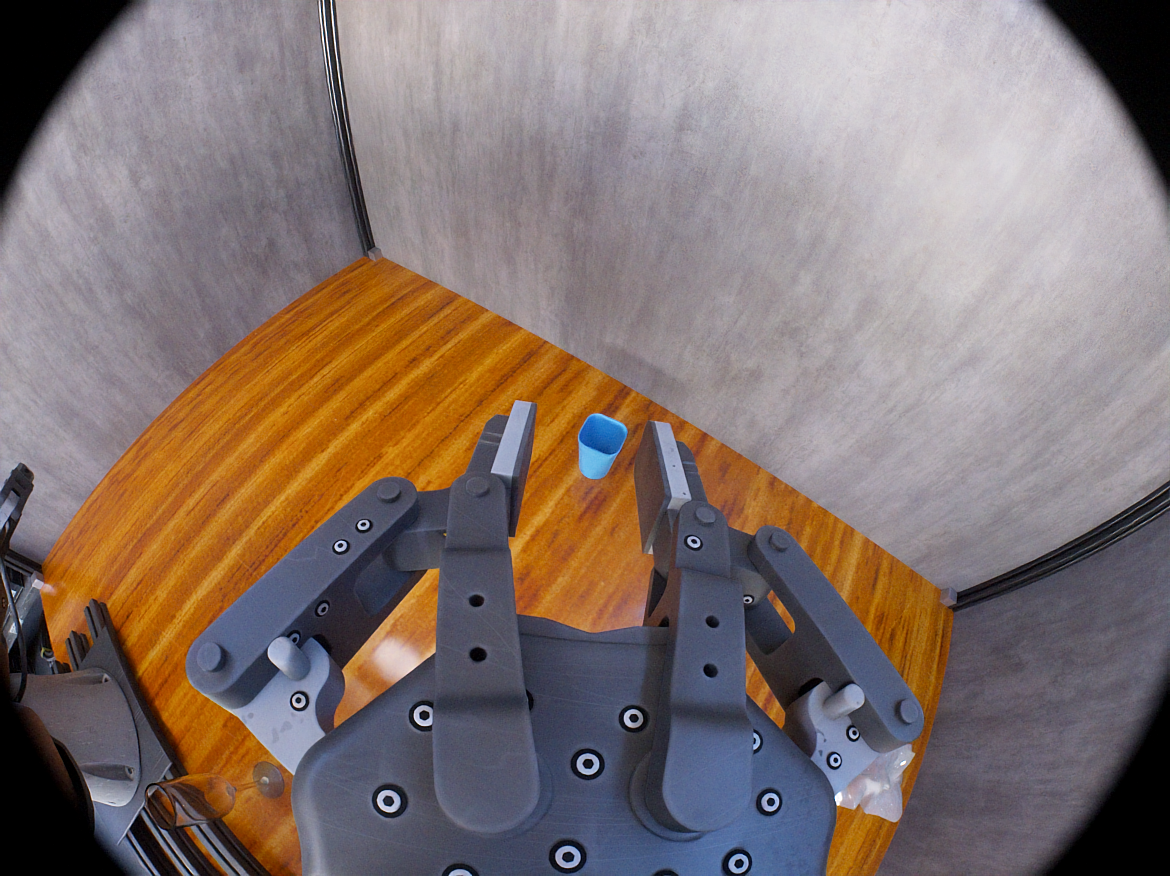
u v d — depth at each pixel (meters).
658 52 0.298
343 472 0.574
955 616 0.532
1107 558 0.228
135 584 0.374
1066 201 0.142
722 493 0.642
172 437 0.542
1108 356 0.176
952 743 0.346
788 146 0.311
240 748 0.305
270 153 0.511
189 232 0.454
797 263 0.403
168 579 0.403
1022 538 0.380
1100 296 0.158
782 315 0.464
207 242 0.503
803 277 0.410
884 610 0.543
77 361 0.325
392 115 0.541
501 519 0.075
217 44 0.252
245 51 0.308
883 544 0.605
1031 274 0.215
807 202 0.344
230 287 0.611
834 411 0.509
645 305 0.588
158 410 0.557
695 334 0.572
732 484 0.654
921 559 0.562
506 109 0.445
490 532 0.072
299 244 0.717
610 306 0.630
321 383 0.665
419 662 0.442
